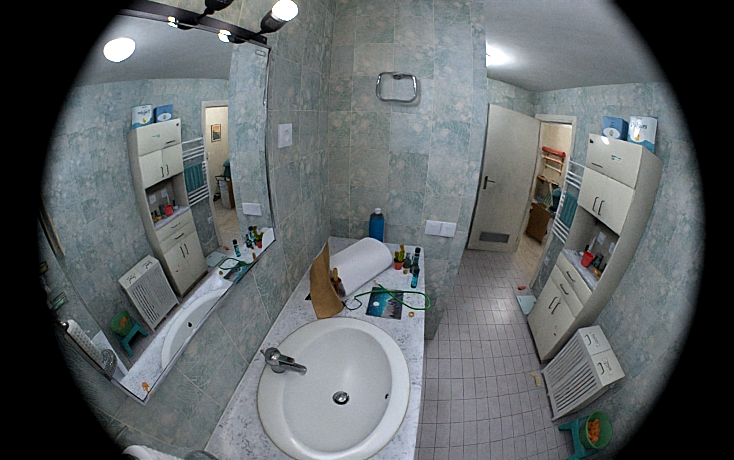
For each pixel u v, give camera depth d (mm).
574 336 959
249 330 612
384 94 993
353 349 788
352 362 764
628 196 603
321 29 715
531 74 1428
